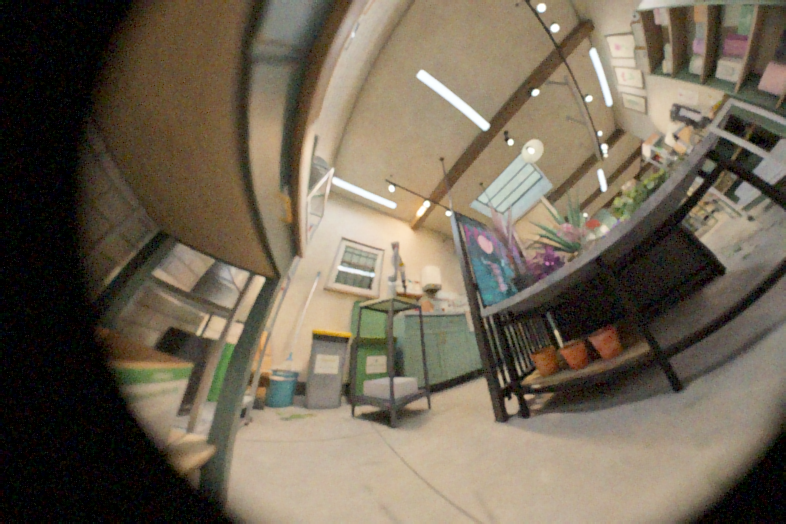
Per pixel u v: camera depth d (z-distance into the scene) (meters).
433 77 1.778
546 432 0.268
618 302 0.932
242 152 0.138
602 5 0.922
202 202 0.125
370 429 0.390
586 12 1.168
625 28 0.960
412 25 1.288
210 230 0.165
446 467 0.189
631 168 4.020
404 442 0.319
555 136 2.745
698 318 0.300
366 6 0.478
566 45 1.503
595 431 0.182
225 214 0.164
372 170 2.474
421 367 1.143
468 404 0.692
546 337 1.119
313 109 0.236
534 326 1.146
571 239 1.103
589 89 2.150
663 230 0.371
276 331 0.830
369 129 2.030
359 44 0.953
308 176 0.377
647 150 1.969
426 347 1.335
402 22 1.238
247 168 0.152
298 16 0.091
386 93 1.773
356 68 1.201
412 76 1.711
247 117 0.112
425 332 1.456
